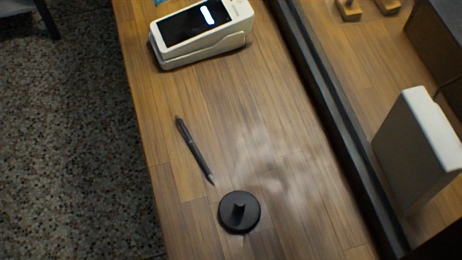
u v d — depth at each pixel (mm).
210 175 694
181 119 744
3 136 1812
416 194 584
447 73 752
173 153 722
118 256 1576
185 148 727
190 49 789
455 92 743
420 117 542
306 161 716
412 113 548
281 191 691
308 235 657
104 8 2160
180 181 699
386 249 620
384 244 623
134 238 1608
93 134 1817
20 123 1842
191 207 678
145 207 1666
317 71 748
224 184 696
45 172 1734
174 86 787
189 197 686
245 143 732
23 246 1590
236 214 660
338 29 853
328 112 714
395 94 780
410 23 823
